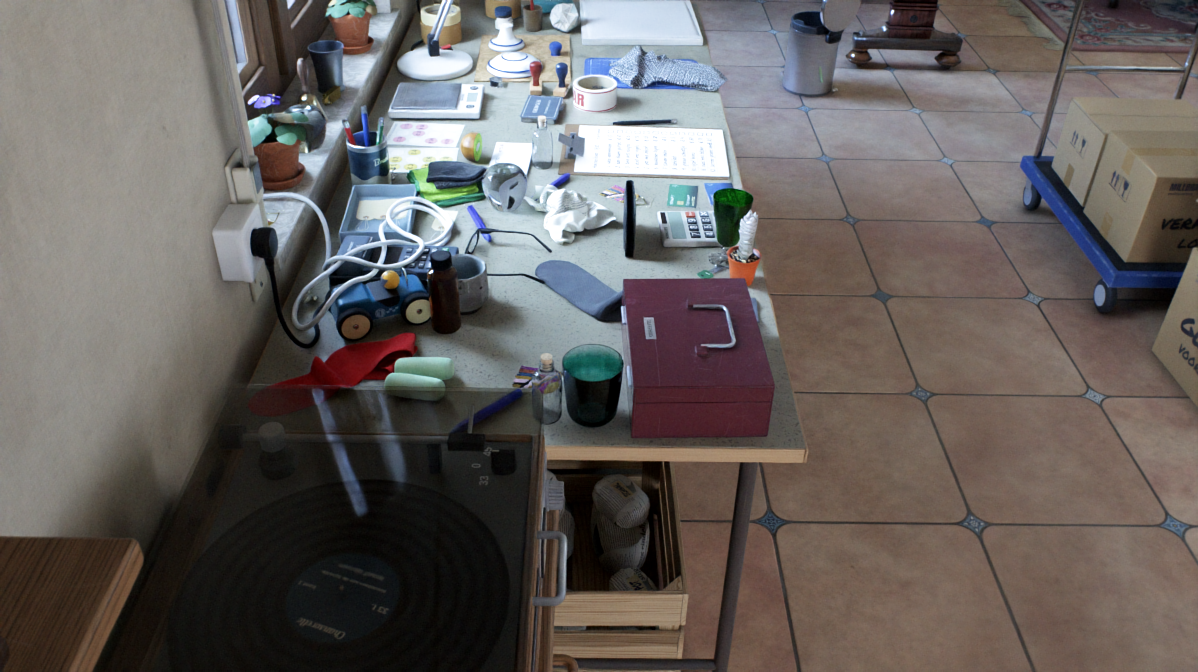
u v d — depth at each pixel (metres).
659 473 2.147
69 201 0.948
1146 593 2.077
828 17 3.925
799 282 3.015
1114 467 2.384
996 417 2.525
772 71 4.385
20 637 0.521
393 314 1.507
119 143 1.047
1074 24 3.091
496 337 1.500
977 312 2.903
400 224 1.758
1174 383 2.649
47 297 0.912
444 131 2.076
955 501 2.284
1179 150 2.792
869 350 2.744
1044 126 3.282
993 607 2.041
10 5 0.846
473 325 1.524
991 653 1.951
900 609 2.033
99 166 1.005
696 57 2.446
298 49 2.060
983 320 2.870
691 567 2.113
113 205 1.036
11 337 0.856
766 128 3.903
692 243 1.715
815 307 2.908
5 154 0.843
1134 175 2.769
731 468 2.359
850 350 2.743
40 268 0.899
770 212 3.361
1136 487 2.330
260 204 1.500
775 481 2.326
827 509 2.257
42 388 0.906
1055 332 2.831
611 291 1.598
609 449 1.311
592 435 1.327
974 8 5.140
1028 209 3.390
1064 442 2.453
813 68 4.092
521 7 2.718
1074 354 2.746
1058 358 2.730
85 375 0.983
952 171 3.633
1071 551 2.167
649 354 1.327
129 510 1.082
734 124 3.927
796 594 2.060
